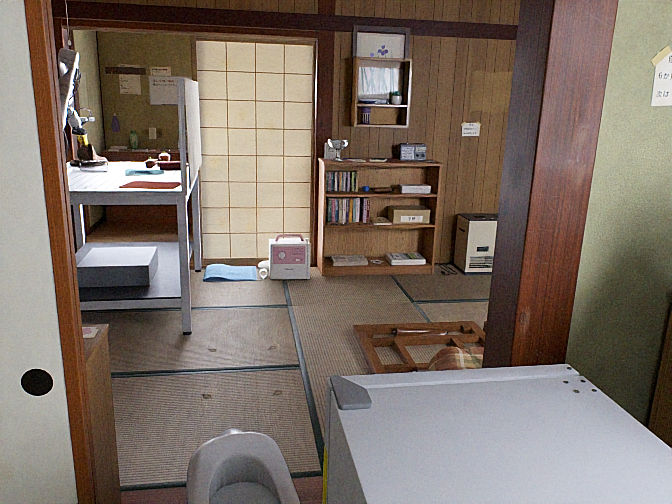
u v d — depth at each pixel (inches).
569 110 42.28
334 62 168.78
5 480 44.66
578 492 29.44
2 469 44.37
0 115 37.75
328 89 170.26
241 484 65.15
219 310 143.62
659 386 45.31
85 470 45.43
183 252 123.23
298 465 84.52
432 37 171.39
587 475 30.81
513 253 46.48
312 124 173.76
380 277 173.95
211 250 179.76
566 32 40.69
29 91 37.64
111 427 61.32
